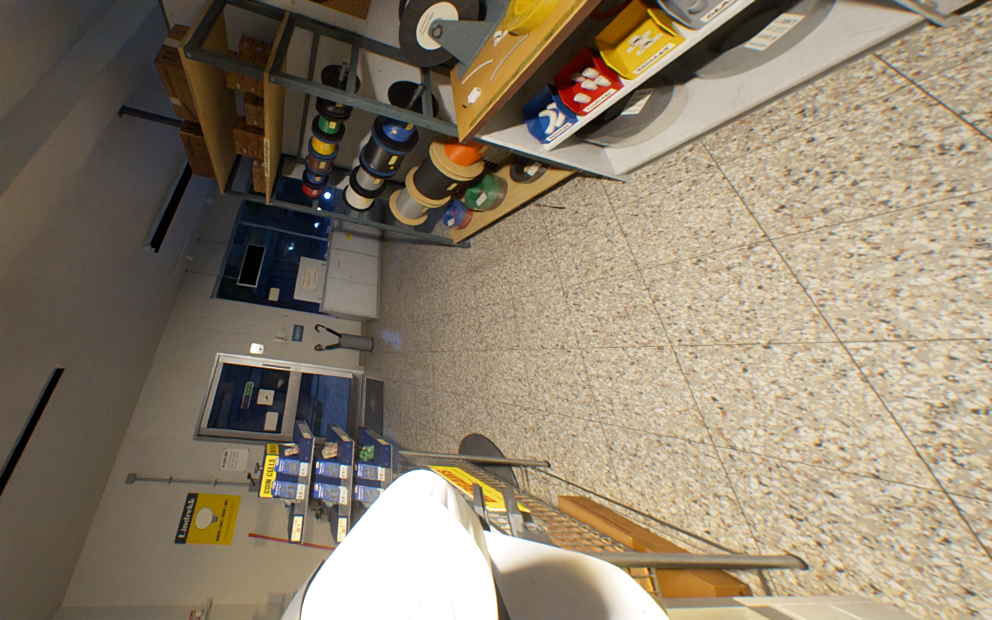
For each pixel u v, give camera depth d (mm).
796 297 709
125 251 2266
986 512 489
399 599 54
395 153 1353
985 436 500
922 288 572
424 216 2015
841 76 708
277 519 2901
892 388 581
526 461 1193
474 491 184
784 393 700
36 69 1286
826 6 685
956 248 549
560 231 1372
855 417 611
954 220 556
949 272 551
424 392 2249
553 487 1178
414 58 1046
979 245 531
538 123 1083
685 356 878
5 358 1415
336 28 1204
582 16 621
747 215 812
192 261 3815
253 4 1140
